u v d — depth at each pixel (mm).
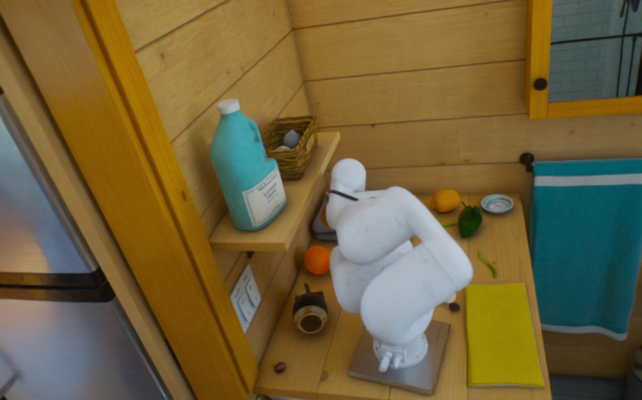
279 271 1332
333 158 1700
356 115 1590
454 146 1567
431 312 768
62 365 1292
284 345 1231
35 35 707
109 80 728
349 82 1533
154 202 835
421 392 1045
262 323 1221
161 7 861
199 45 976
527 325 1135
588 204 1463
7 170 932
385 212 738
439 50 1414
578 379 1979
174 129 888
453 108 1499
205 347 1034
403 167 1657
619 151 1450
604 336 1847
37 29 701
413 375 1068
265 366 1186
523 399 992
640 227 1451
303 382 1126
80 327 1171
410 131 1575
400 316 668
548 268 1623
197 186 955
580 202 1467
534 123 1465
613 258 1545
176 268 916
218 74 1045
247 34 1184
